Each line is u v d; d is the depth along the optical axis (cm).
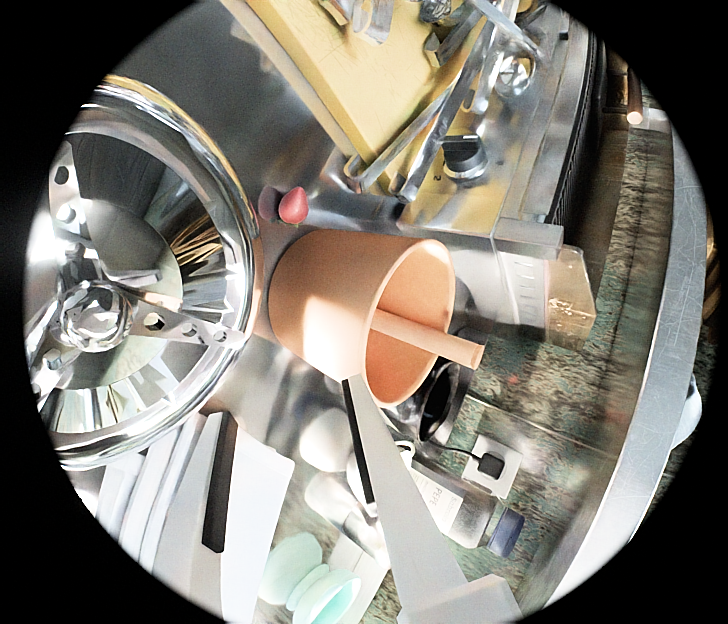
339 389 35.2
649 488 19.3
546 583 24.2
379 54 23.9
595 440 34.6
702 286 22.2
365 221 31.3
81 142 7.5
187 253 10.9
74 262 7.1
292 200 21.3
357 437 6.3
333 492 40.3
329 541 43.3
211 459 6.3
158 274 10.1
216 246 12.1
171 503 16.6
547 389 53.1
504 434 53.7
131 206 9.0
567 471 46.7
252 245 13.2
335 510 42.1
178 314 9.5
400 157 29.9
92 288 7.0
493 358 59.8
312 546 39.7
